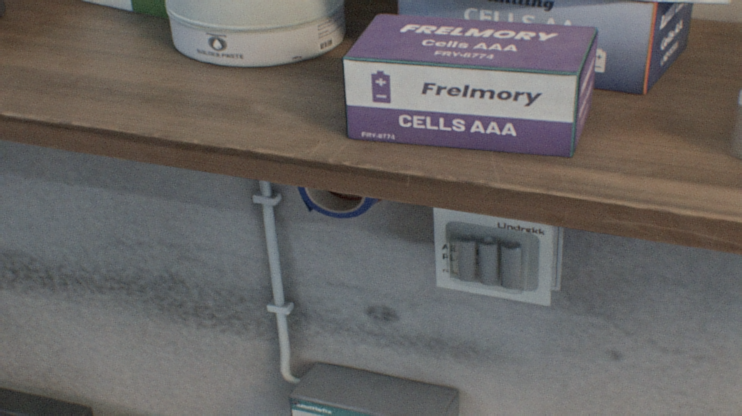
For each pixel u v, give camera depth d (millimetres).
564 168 548
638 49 593
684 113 590
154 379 1077
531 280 794
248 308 976
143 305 1018
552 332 880
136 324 1037
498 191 537
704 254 792
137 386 1092
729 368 845
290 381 988
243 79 640
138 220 955
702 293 812
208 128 593
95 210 964
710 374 854
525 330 888
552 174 544
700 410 879
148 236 963
